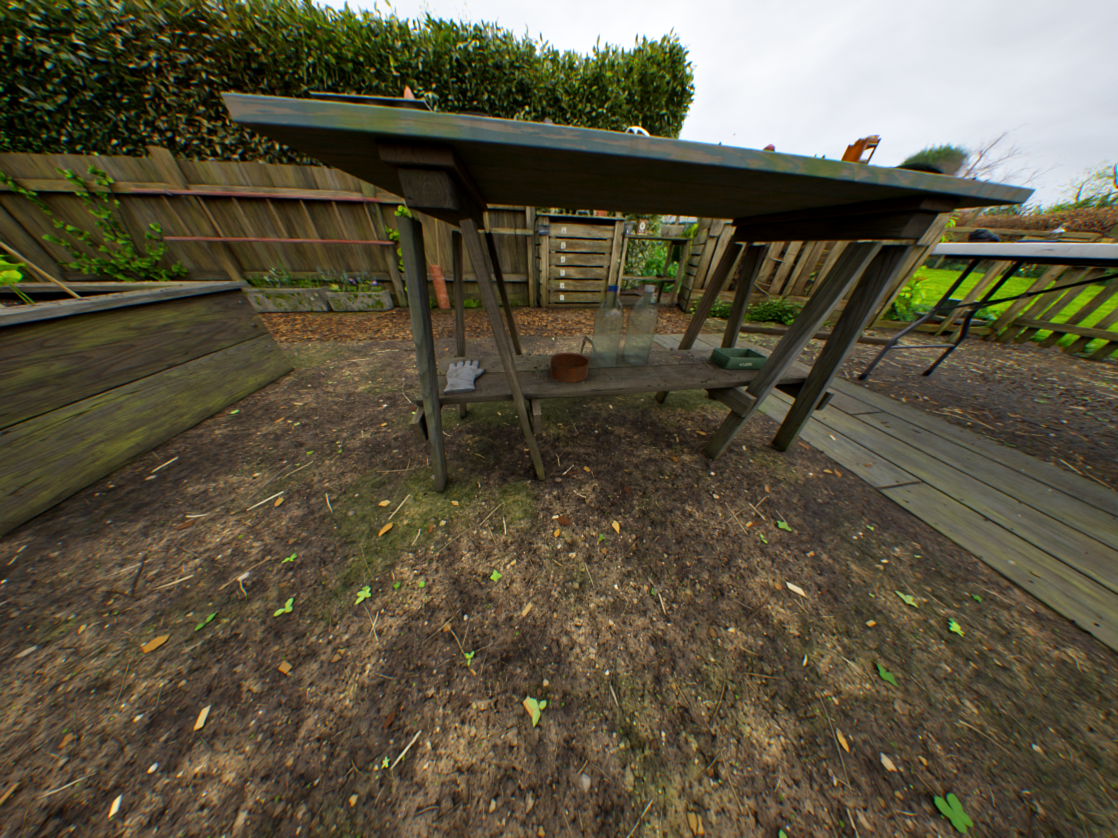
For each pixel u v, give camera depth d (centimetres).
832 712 39.9
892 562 60.6
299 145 33.0
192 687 40.1
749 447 96.7
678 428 106.0
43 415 65.2
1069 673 44.5
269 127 27.9
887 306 258.8
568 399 124.2
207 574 54.1
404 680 41.8
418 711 39.0
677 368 85.1
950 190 44.0
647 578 56.4
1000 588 56.4
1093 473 90.1
